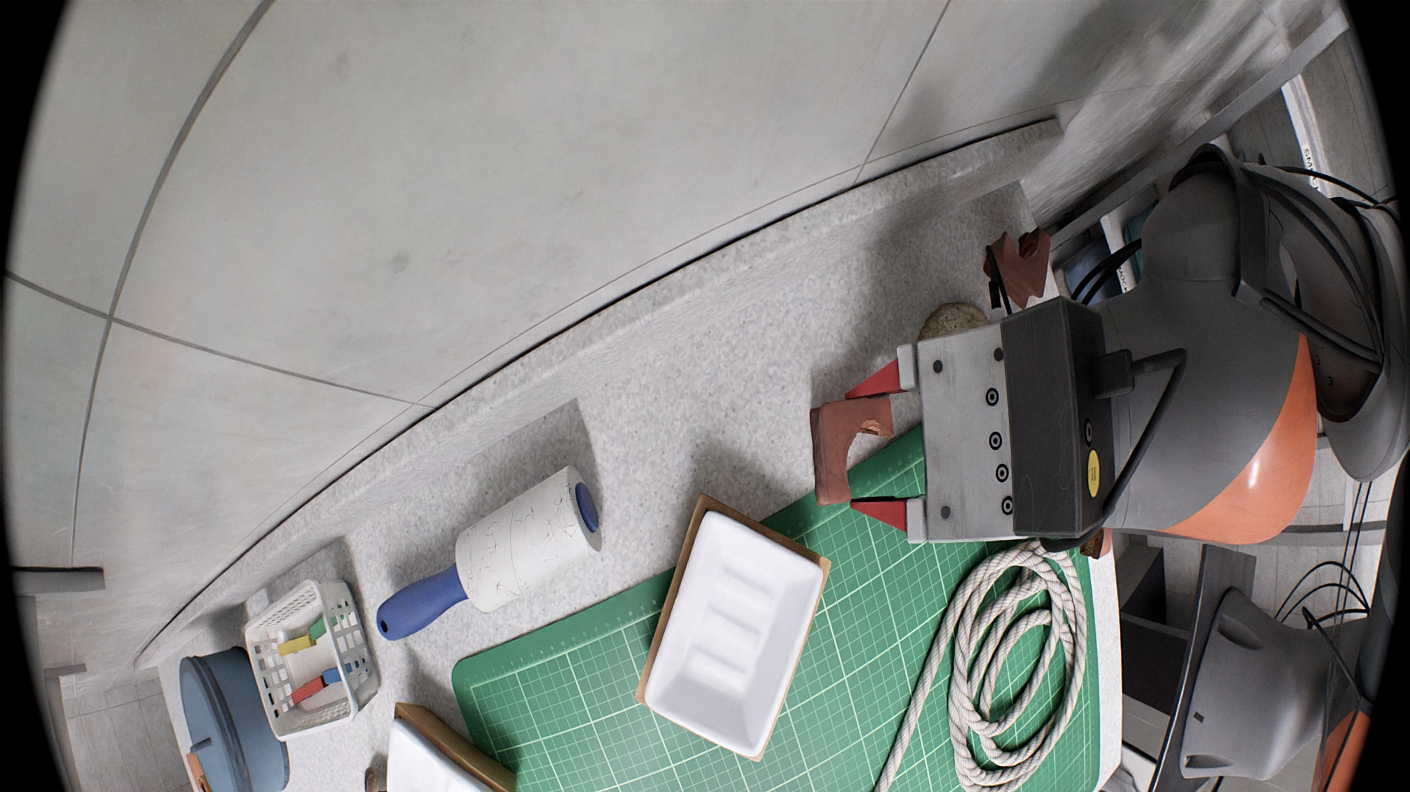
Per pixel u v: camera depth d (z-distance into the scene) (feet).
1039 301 1.117
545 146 0.408
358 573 1.041
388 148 0.289
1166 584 3.192
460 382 0.798
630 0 0.304
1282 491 0.215
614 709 1.014
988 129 0.857
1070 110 0.905
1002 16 0.463
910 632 1.031
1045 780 0.973
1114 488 0.368
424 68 0.253
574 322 0.849
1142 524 0.491
